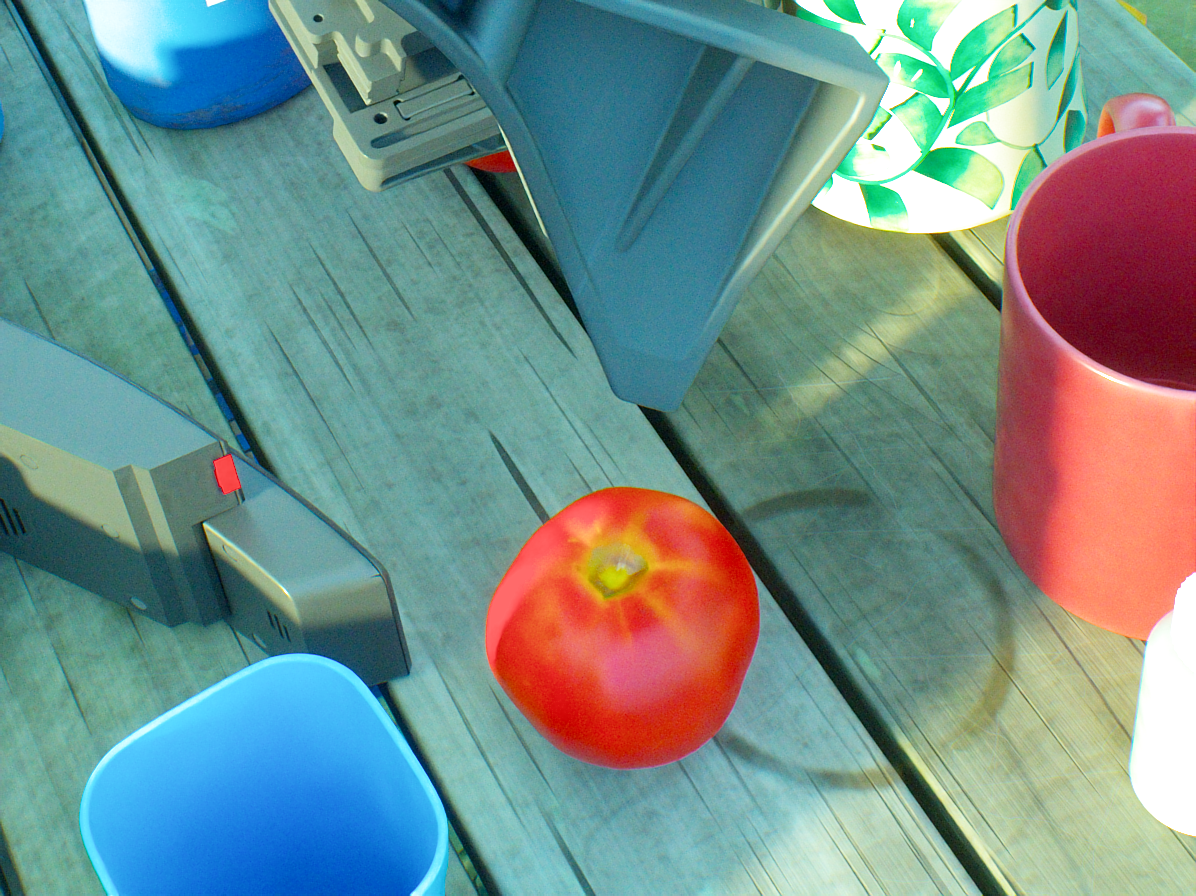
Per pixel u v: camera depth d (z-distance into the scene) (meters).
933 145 0.647
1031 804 0.553
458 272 0.693
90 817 0.475
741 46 0.384
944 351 0.648
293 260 0.705
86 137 0.777
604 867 0.557
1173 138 0.566
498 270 0.691
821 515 0.617
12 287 0.713
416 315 0.683
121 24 0.715
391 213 0.713
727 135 0.410
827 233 0.684
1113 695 0.570
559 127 0.406
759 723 0.577
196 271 0.707
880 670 0.583
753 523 0.618
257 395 0.671
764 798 0.563
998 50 0.628
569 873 0.557
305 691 0.499
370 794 0.511
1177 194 0.579
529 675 0.544
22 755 0.599
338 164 0.730
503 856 0.562
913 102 0.638
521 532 0.626
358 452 0.652
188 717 0.490
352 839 0.527
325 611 0.570
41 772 0.595
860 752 0.568
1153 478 0.533
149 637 0.619
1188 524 0.541
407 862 0.510
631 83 0.404
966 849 0.554
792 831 0.556
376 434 0.655
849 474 0.624
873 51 0.630
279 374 0.675
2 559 0.643
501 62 0.387
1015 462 0.573
